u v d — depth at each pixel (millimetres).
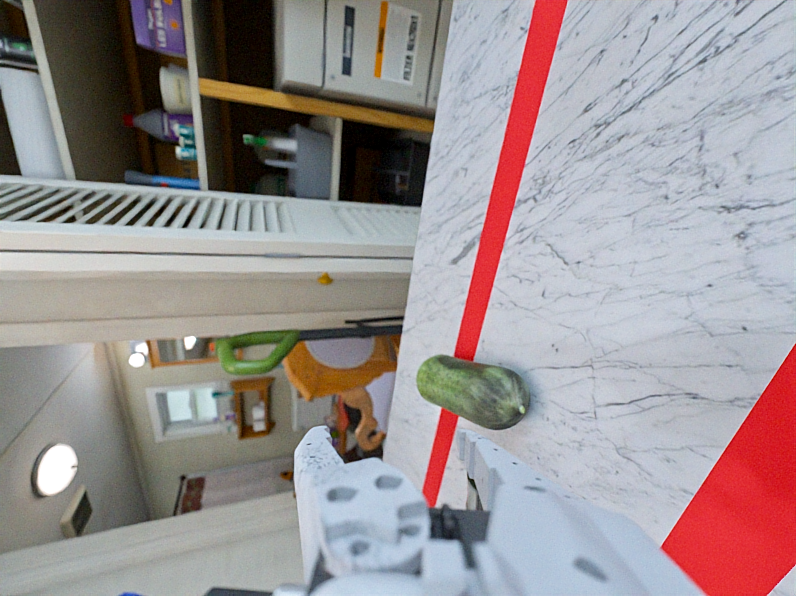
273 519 1287
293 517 1307
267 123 1515
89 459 2302
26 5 748
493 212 316
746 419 154
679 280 177
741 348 155
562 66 240
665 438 186
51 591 1049
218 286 871
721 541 164
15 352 1652
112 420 2667
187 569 1143
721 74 159
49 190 660
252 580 1135
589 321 227
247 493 3232
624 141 201
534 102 265
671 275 181
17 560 1072
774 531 147
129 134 1292
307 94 1020
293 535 1284
